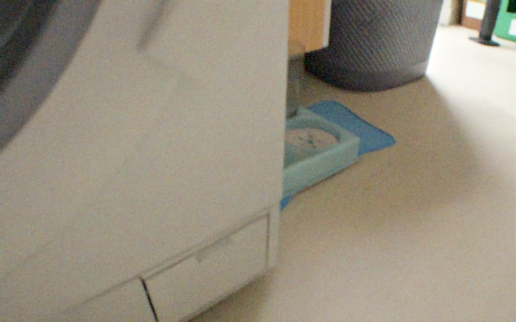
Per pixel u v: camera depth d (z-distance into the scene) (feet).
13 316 0.740
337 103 2.850
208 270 1.156
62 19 0.497
